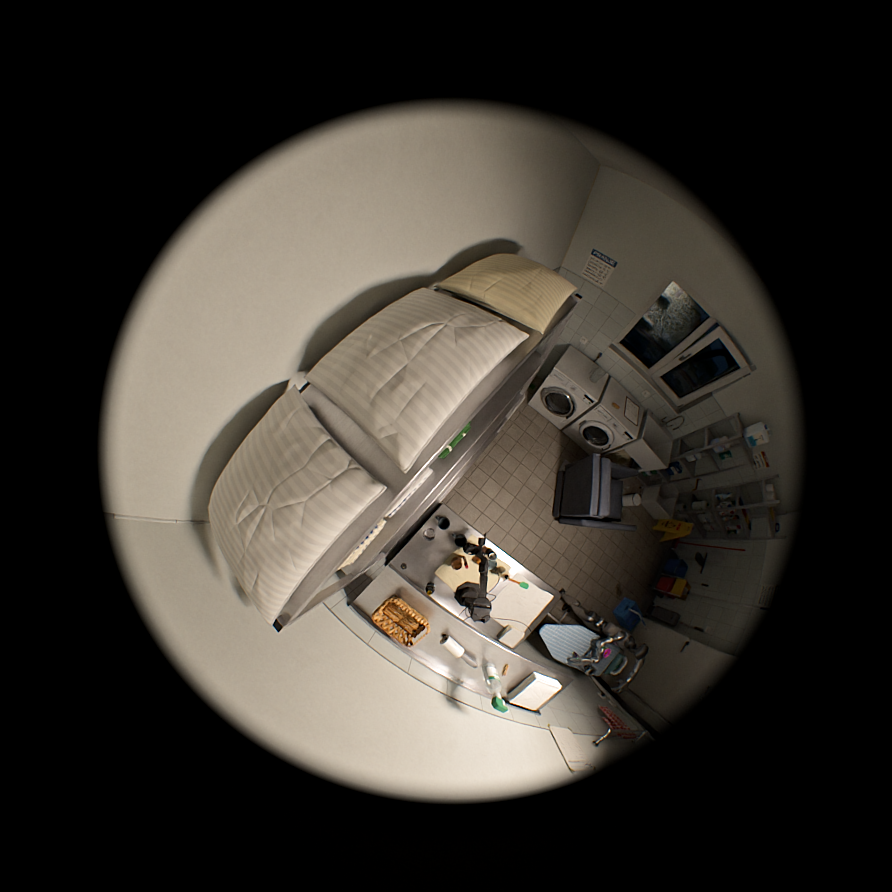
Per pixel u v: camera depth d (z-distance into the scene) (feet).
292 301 0.920
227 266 0.388
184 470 0.732
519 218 1.677
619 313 4.007
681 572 4.913
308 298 1.004
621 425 5.281
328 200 0.505
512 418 8.213
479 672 1.754
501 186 1.052
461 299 1.868
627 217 1.650
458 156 0.572
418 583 3.840
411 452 1.126
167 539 0.523
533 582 3.843
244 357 0.873
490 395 1.503
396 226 0.997
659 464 4.964
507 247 2.120
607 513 4.032
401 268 1.410
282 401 1.153
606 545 6.592
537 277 1.499
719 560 3.321
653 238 1.633
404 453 1.113
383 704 0.894
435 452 1.341
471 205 1.166
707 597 2.692
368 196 0.636
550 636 3.361
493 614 3.616
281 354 1.134
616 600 5.762
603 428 5.875
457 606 3.686
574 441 7.864
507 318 1.777
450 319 1.225
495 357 1.318
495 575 3.912
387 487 1.266
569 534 6.799
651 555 6.277
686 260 1.399
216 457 1.011
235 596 0.852
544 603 3.663
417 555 4.036
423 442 1.152
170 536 0.568
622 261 2.733
